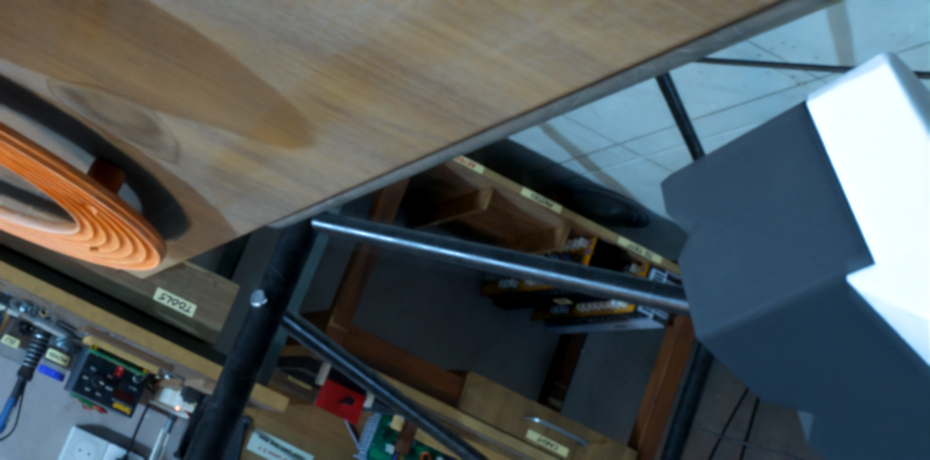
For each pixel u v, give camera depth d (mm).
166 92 334
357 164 320
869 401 59
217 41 278
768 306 57
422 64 239
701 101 1839
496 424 2127
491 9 205
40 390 2454
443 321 2638
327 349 933
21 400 2200
